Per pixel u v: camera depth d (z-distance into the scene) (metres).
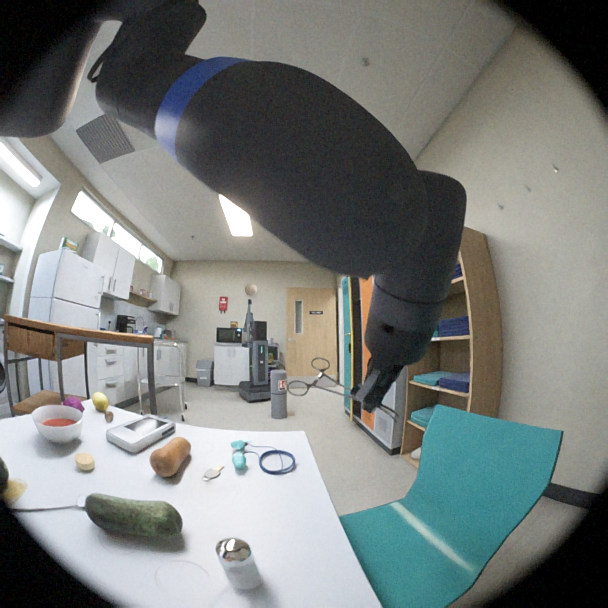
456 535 0.147
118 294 1.992
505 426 0.224
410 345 0.168
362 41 0.525
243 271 4.321
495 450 0.216
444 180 0.105
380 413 1.484
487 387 0.750
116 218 2.074
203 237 3.238
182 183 1.882
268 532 0.150
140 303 2.914
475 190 0.957
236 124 0.057
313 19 0.393
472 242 0.913
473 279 0.857
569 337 0.364
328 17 0.371
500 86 0.348
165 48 0.051
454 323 0.955
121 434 0.281
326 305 4.209
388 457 1.211
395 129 1.250
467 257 0.879
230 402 2.731
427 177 0.109
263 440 0.454
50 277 0.812
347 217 0.074
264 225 0.085
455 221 0.115
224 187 0.074
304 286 4.424
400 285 0.152
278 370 2.375
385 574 0.121
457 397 1.115
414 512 0.299
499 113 0.496
